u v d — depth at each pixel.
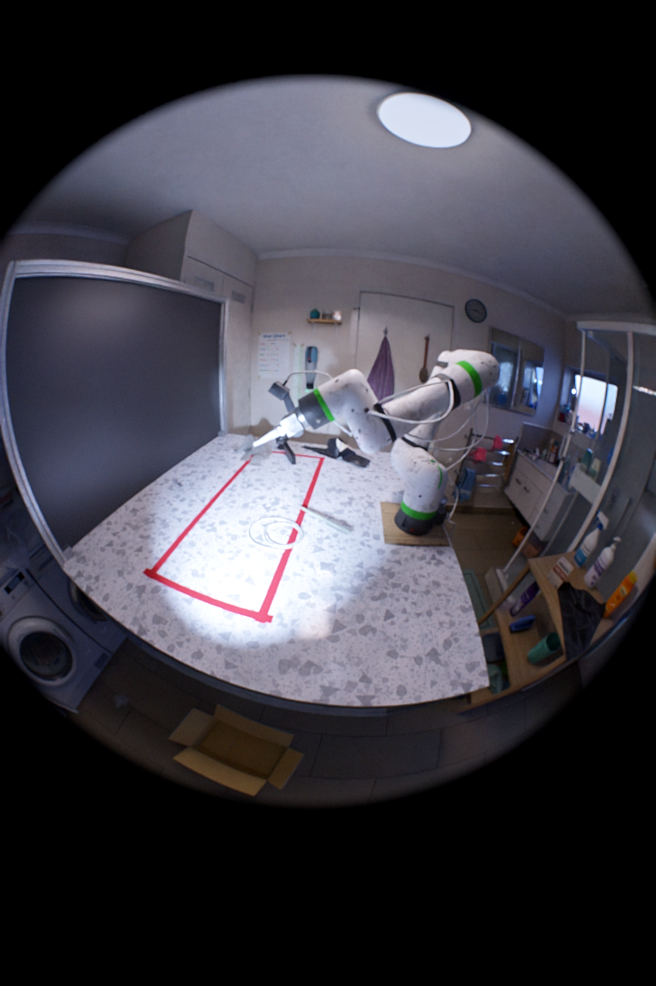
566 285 0.699
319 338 1.919
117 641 0.646
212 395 1.384
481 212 0.559
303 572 0.599
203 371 1.241
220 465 1.157
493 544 1.665
